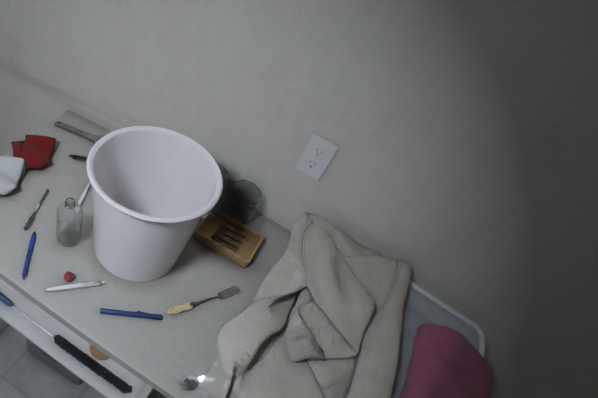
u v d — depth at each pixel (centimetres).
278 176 105.0
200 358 88.9
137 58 107.3
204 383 76.4
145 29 99.9
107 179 97.7
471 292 87.6
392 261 93.0
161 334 91.5
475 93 63.6
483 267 82.0
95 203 86.8
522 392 93.2
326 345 78.8
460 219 79.7
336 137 88.2
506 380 94.4
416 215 86.5
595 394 81.1
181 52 98.5
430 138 74.3
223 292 99.4
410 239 91.1
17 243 102.1
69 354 132.9
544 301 76.6
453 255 85.6
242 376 74.1
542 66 55.0
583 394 82.9
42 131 127.8
